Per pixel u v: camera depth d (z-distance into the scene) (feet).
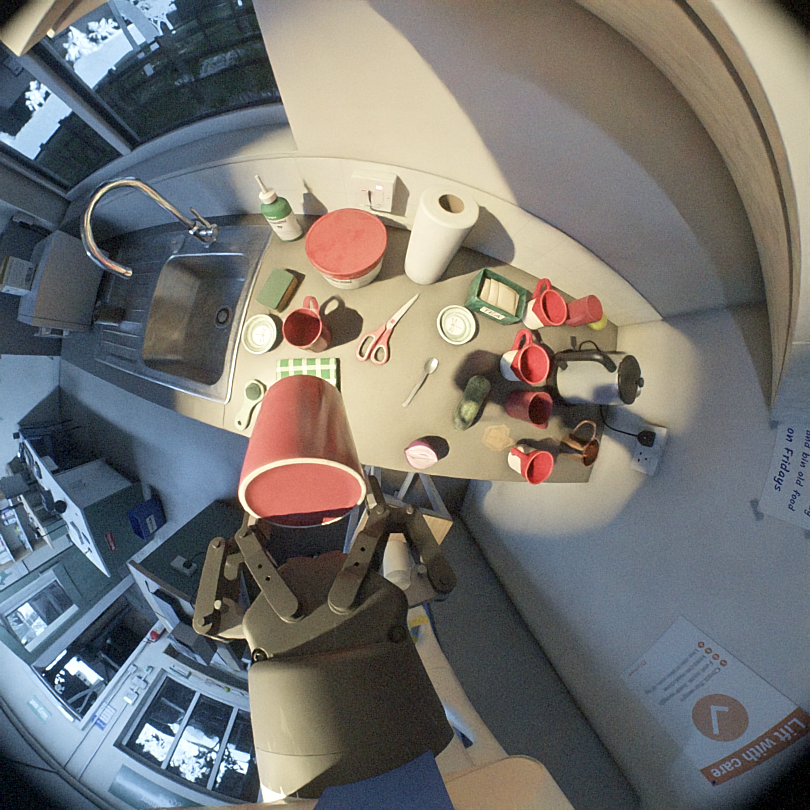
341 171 0.950
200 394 1.414
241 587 2.965
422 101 0.456
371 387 1.600
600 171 0.498
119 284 1.131
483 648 1.501
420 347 1.619
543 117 0.377
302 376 0.545
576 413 1.857
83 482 2.062
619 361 1.110
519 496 3.147
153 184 0.614
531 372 1.566
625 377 1.070
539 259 1.433
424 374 1.607
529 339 1.393
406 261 1.426
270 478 0.318
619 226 0.748
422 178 0.961
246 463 0.319
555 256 1.315
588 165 0.505
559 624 1.386
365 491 0.423
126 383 1.264
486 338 1.676
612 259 1.043
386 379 1.608
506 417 1.751
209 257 1.369
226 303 1.881
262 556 0.264
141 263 1.175
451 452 1.714
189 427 4.032
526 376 1.592
